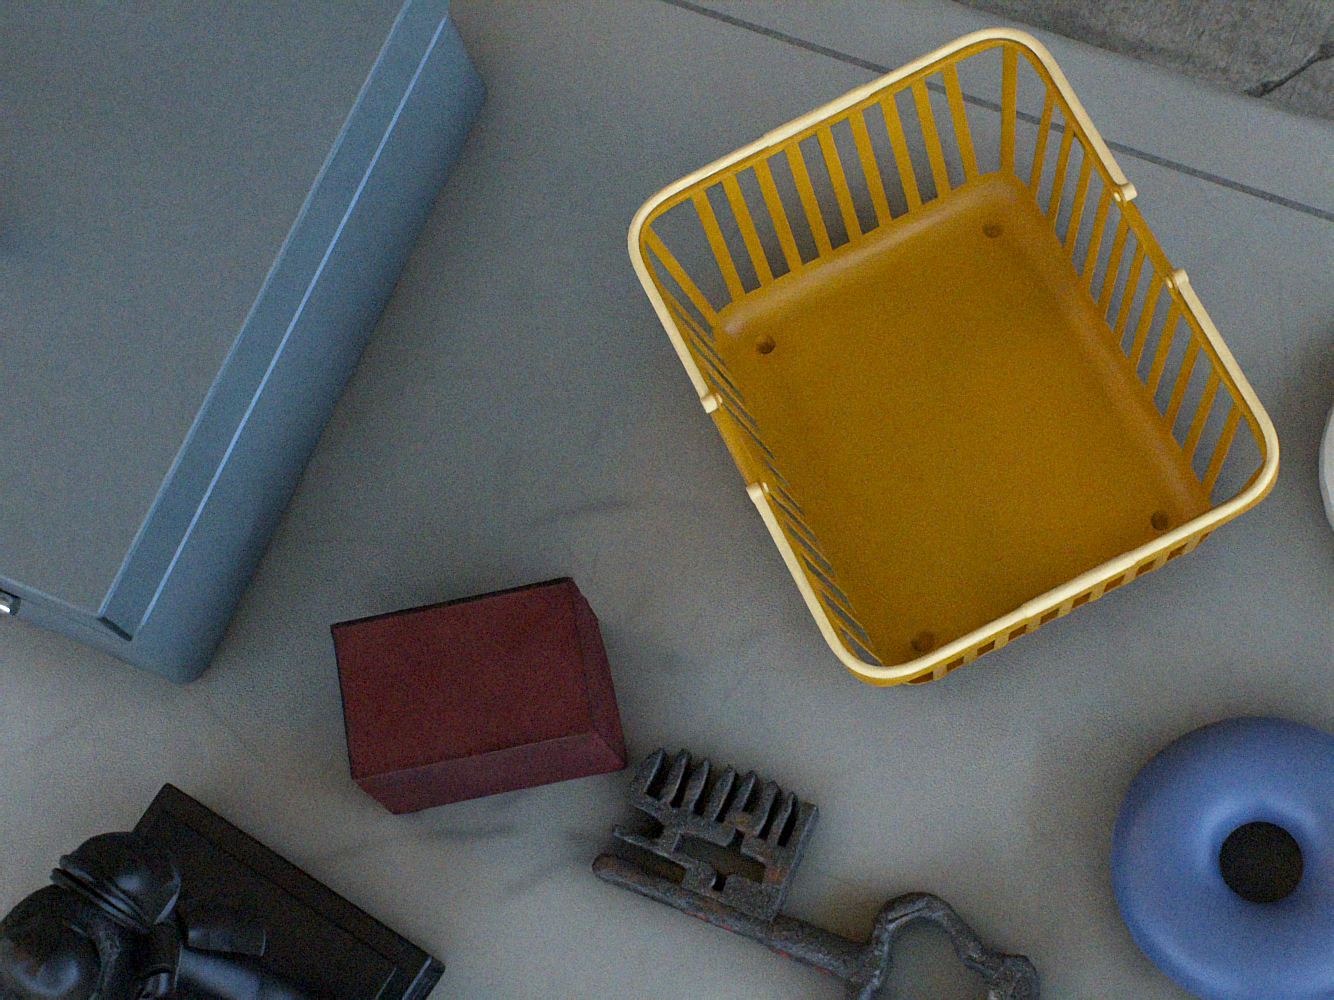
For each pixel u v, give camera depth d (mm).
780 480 839
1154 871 795
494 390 900
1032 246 881
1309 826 795
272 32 849
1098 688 838
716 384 889
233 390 827
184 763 876
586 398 894
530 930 842
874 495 865
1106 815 826
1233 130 889
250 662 884
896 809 836
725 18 930
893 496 864
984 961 805
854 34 921
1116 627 843
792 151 828
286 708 877
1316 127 885
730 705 854
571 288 908
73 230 838
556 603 819
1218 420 859
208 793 872
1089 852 823
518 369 901
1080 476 856
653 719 857
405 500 893
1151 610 843
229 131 841
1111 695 837
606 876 834
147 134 845
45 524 809
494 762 820
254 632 887
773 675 855
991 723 840
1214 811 800
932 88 910
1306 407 856
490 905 846
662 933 835
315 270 852
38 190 844
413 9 851
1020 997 801
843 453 871
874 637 844
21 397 823
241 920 778
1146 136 893
